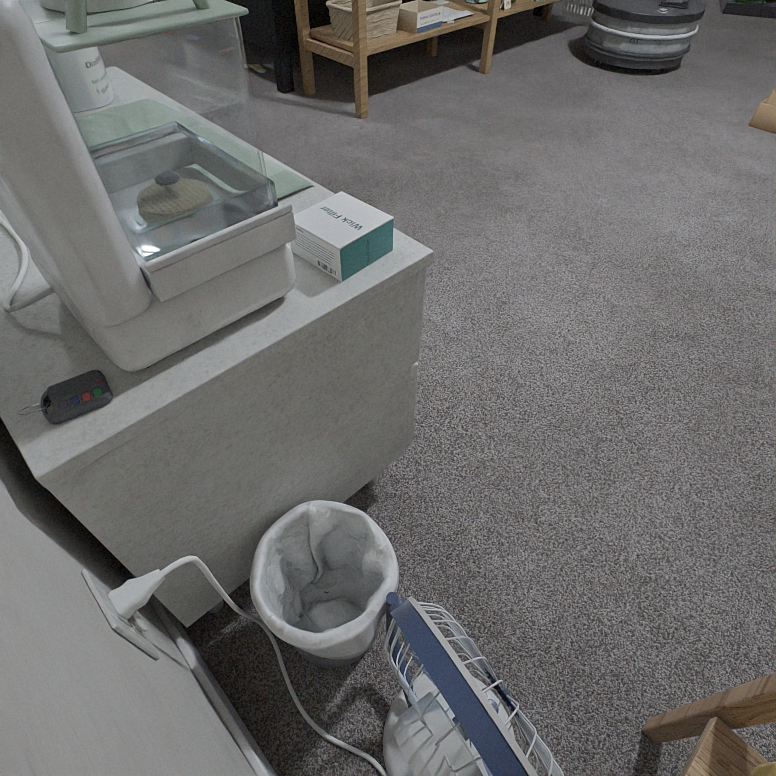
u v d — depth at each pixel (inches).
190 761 15.20
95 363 18.79
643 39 94.25
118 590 18.65
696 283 55.70
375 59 104.40
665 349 48.82
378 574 27.16
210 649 31.12
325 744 28.01
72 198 13.22
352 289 21.80
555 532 36.35
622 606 33.01
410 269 23.27
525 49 109.60
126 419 17.09
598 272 56.87
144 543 21.42
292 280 20.54
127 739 11.52
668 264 57.99
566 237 61.48
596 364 47.42
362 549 29.59
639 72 100.57
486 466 39.96
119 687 13.53
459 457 40.49
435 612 32.66
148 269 15.83
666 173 72.58
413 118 84.69
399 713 28.19
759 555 35.36
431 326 50.70
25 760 7.21
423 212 65.01
